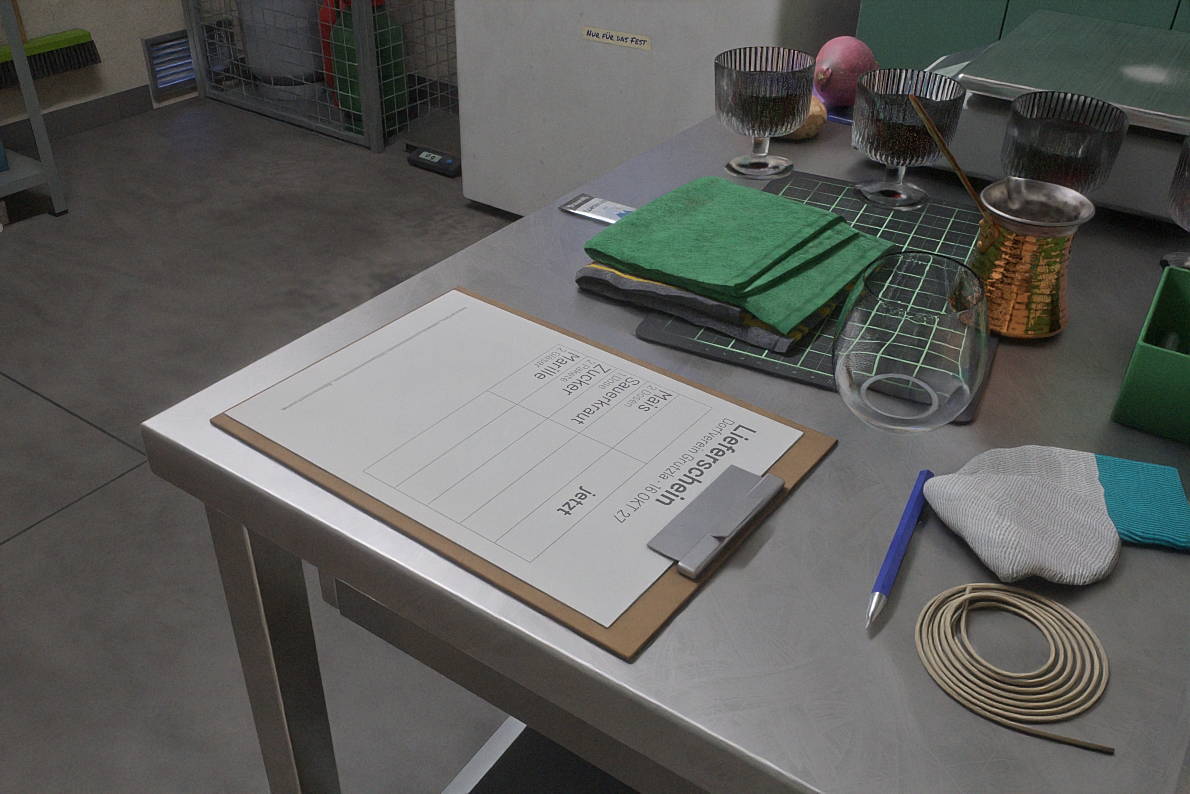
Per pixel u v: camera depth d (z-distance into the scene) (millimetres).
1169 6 1913
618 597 546
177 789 1424
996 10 2079
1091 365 759
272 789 852
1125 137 920
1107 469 645
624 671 512
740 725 488
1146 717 499
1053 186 788
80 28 3268
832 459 657
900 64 2232
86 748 1473
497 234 905
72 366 2263
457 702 1559
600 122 2574
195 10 3490
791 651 526
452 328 764
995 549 564
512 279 838
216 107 3600
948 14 2133
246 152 3279
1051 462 649
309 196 3023
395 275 2647
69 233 2782
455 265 855
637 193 986
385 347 740
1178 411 674
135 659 1607
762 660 521
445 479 621
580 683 520
